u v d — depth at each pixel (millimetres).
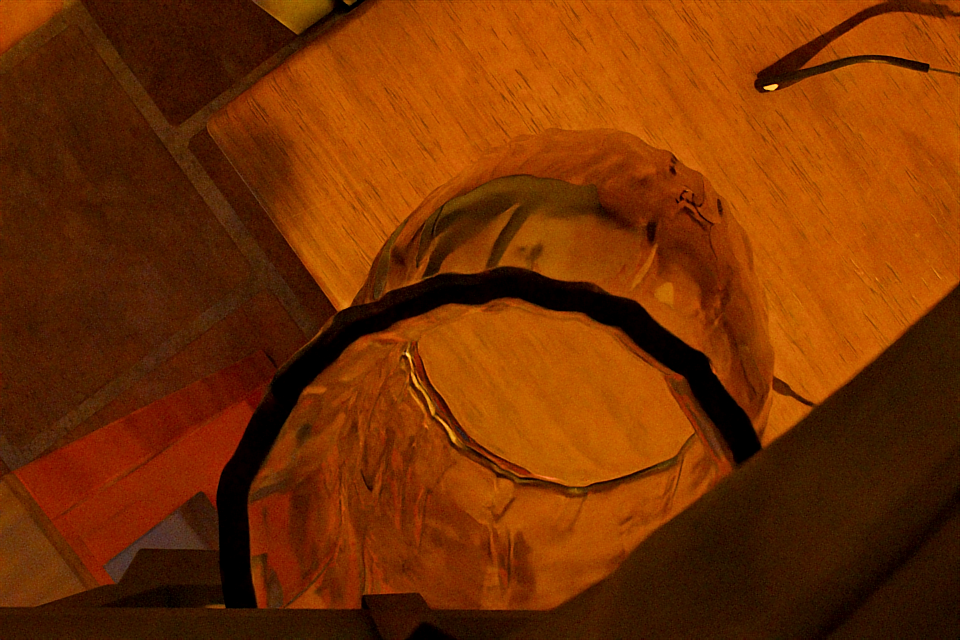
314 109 692
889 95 685
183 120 1598
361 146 692
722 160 688
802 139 687
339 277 694
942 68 685
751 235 689
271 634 203
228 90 1597
